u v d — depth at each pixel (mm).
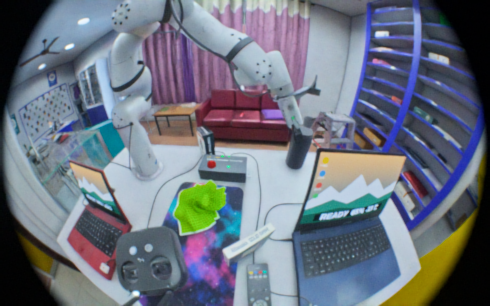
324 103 2493
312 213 286
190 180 478
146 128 2596
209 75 2235
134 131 358
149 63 2043
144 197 391
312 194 268
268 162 577
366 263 191
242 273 238
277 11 1499
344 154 238
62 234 141
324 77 2180
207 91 2345
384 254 189
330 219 293
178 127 2606
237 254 181
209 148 527
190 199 366
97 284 101
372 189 263
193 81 2289
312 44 1842
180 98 2453
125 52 218
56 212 161
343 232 289
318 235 295
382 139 1186
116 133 1228
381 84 1202
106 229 243
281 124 1865
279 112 2016
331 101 2446
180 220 336
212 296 183
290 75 2097
